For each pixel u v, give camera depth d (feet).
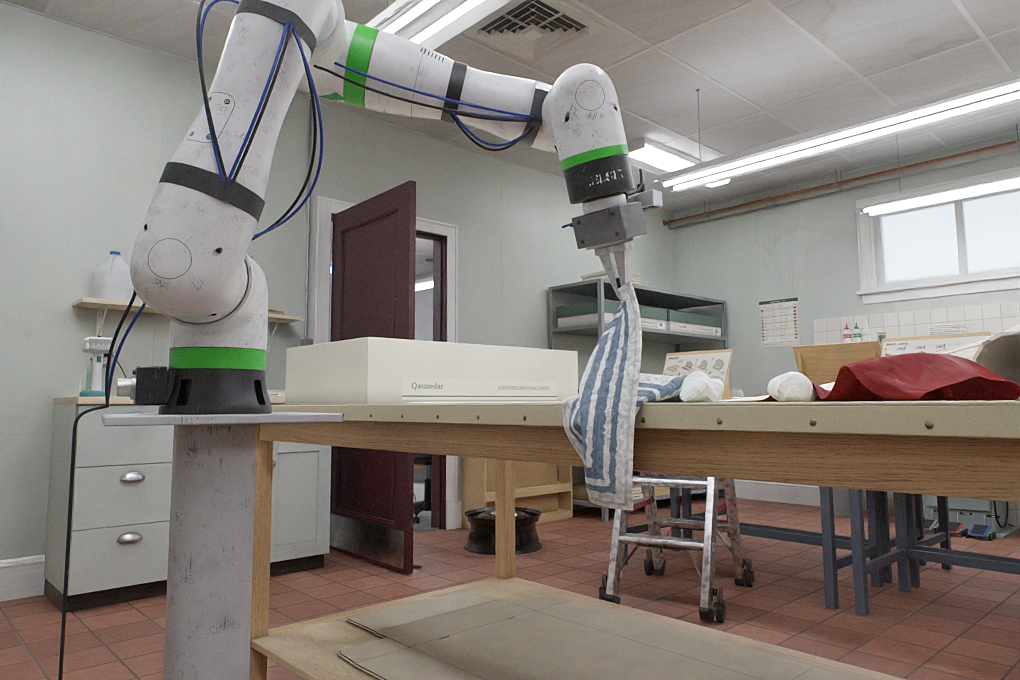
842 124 11.431
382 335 12.533
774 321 20.131
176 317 2.891
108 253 11.450
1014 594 10.145
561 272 18.965
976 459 2.359
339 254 13.969
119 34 11.659
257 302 3.320
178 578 3.159
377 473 12.369
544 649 6.050
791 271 19.869
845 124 11.396
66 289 11.004
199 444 3.205
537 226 18.461
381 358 5.986
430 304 32.659
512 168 17.993
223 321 3.098
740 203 21.188
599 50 12.282
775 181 19.635
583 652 5.972
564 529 15.585
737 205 20.603
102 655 7.884
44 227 10.867
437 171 16.297
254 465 3.400
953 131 16.069
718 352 12.916
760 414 2.782
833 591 9.469
